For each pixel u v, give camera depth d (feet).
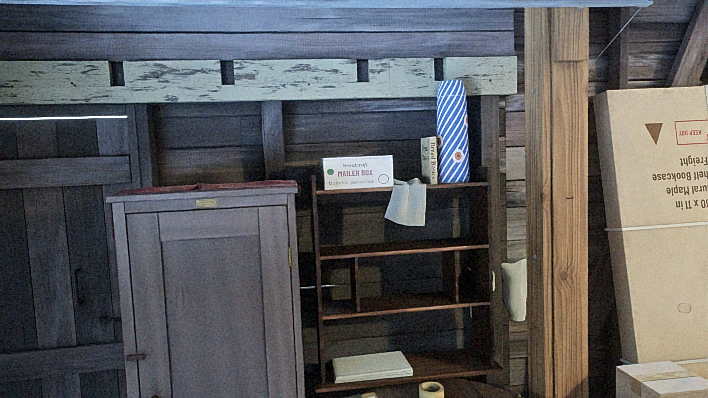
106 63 6.662
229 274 5.585
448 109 6.949
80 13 6.643
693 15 8.137
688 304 7.362
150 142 6.958
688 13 8.164
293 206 5.603
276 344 5.709
